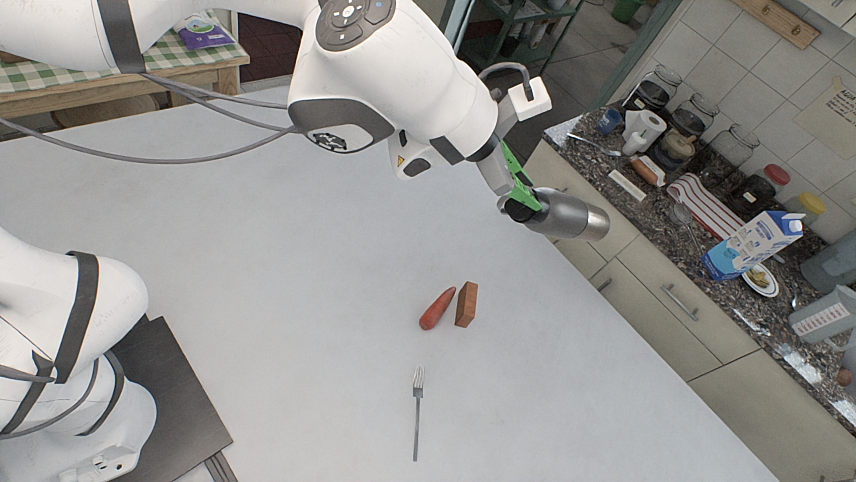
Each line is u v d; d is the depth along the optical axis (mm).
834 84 1336
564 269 1355
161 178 1100
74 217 974
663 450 1096
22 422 474
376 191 1300
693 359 1404
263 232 1102
